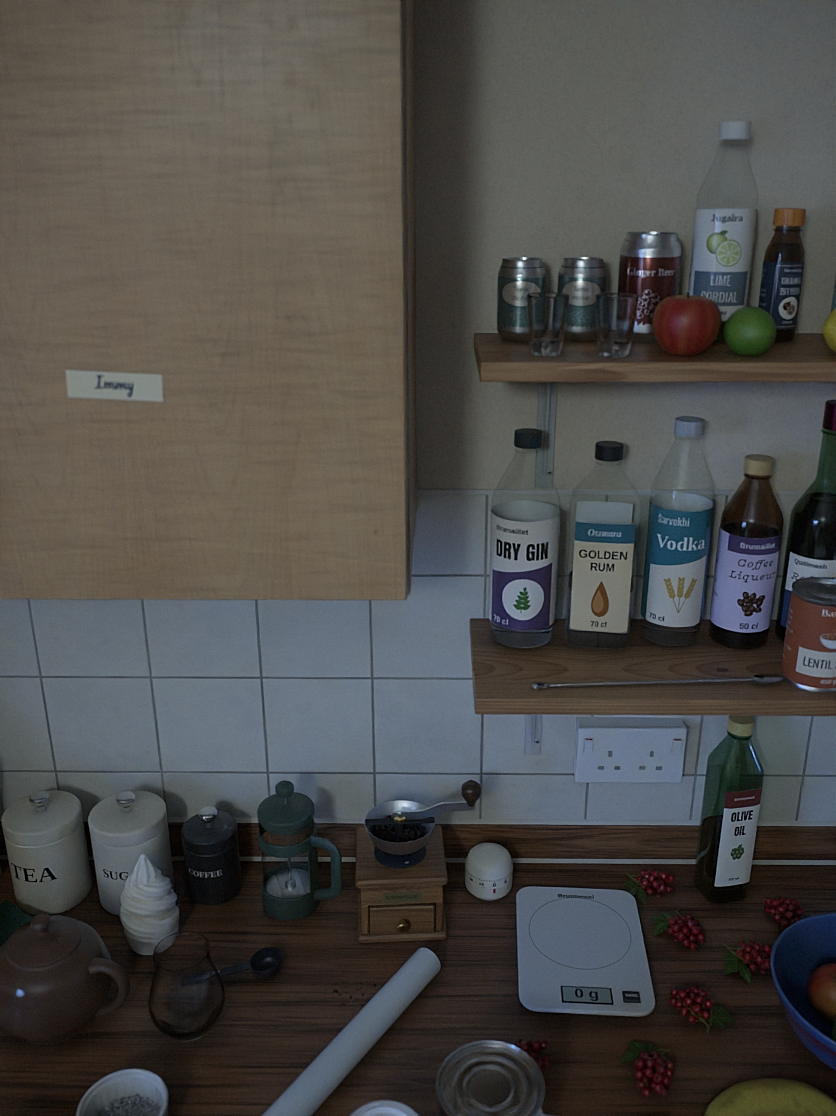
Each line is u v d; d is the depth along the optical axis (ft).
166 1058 3.681
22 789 4.663
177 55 2.606
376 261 2.786
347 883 4.587
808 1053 3.697
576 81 3.563
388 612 4.314
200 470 3.011
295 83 2.626
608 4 3.475
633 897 4.398
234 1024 3.828
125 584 3.148
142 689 4.464
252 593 3.154
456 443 4.046
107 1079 3.427
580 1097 3.523
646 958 4.057
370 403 2.931
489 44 3.524
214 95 2.639
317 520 3.063
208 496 3.040
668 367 3.272
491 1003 3.922
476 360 3.604
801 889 4.544
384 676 4.426
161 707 4.496
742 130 3.408
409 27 2.959
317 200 2.730
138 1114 3.428
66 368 2.904
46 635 4.374
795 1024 3.571
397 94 2.633
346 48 2.595
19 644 4.391
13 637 4.379
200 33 2.587
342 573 3.126
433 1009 3.895
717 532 4.164
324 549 3.097
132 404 2.940
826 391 3.952
